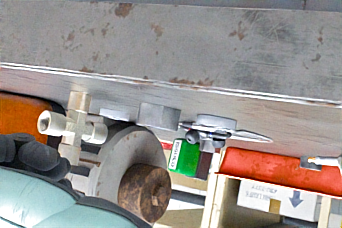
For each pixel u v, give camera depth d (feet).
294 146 1.756
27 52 0.997
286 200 6.958
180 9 0.871
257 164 2.595
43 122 1.210
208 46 0.838
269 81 0.786
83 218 0.564
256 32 0.808
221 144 1.541
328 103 0.750
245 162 2.628
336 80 0.744
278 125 1.150
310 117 0.906
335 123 0.925
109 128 2.024
